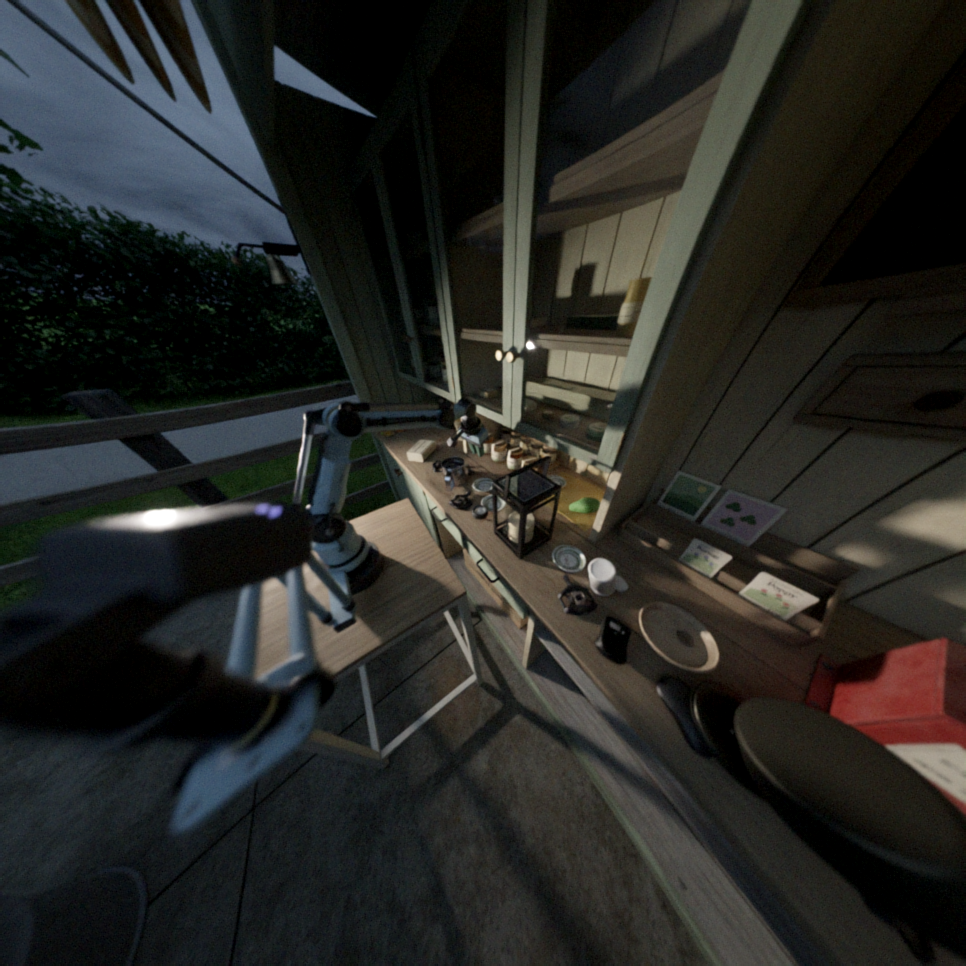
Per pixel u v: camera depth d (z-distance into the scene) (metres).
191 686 0.127
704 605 0.617
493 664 1.256
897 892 0.302
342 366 6.442
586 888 0.821
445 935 0.788
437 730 1.084
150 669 0.118
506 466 1.171
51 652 0.093
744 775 0.407
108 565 0.110
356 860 0.879
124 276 4.455
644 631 0.552
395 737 1.077
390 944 0.788
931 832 0.304
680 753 0.435
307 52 1.013
